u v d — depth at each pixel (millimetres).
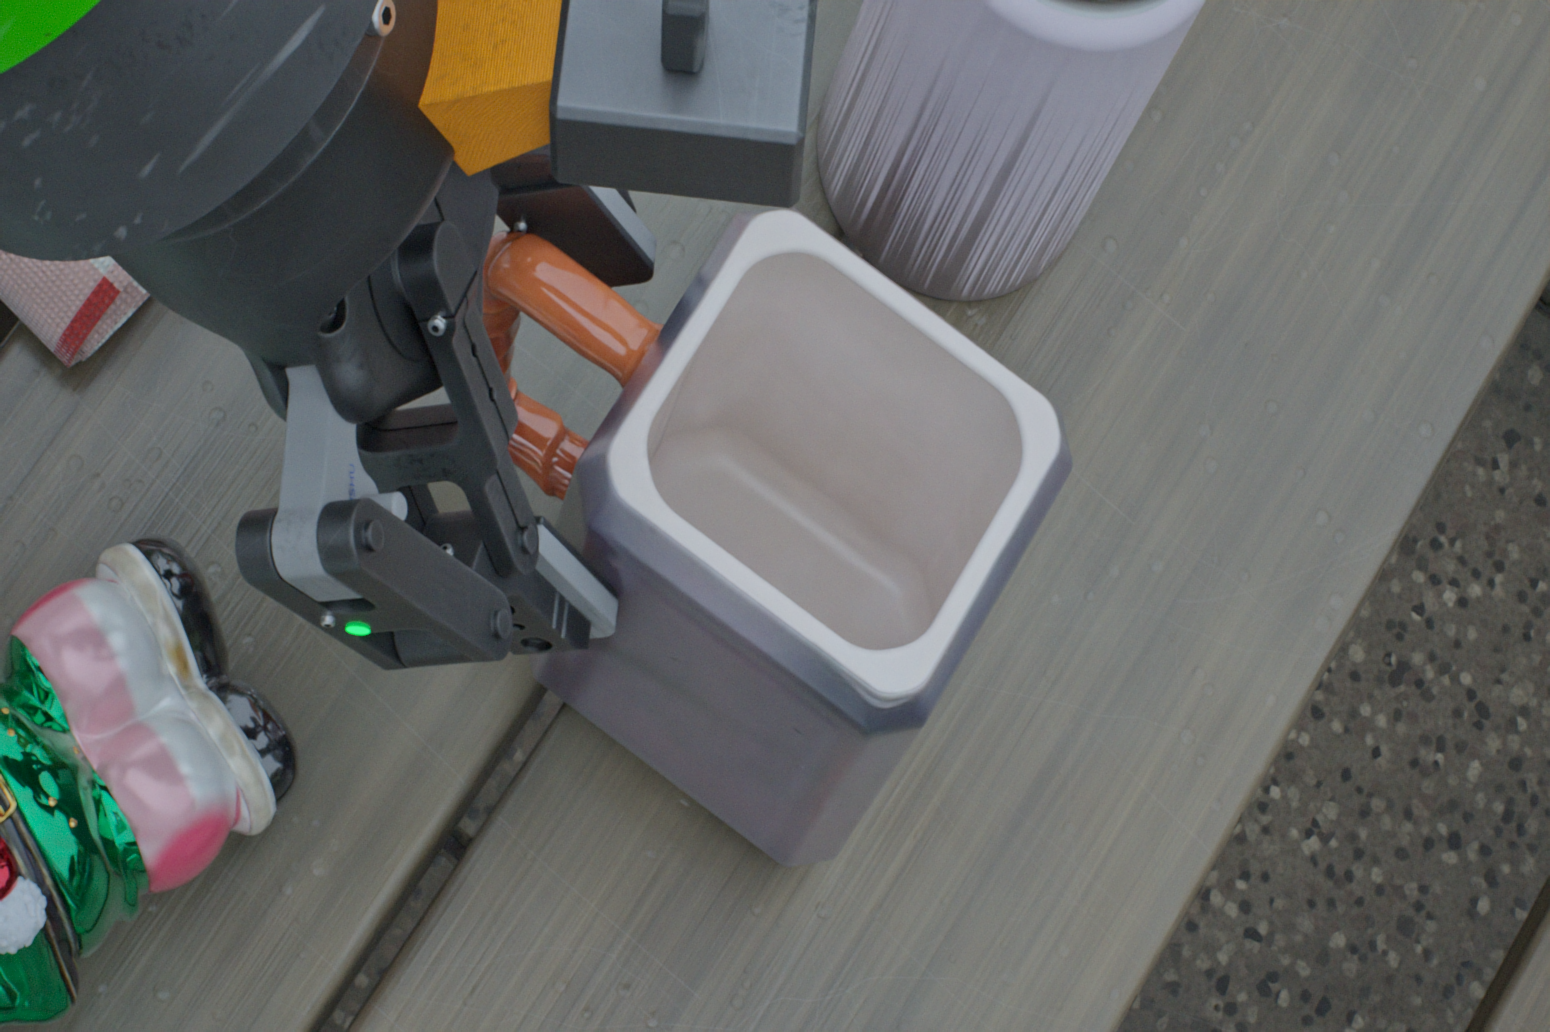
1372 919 1651
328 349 652
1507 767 1684
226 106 580
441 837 822
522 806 819
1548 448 1736
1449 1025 1643
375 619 675
